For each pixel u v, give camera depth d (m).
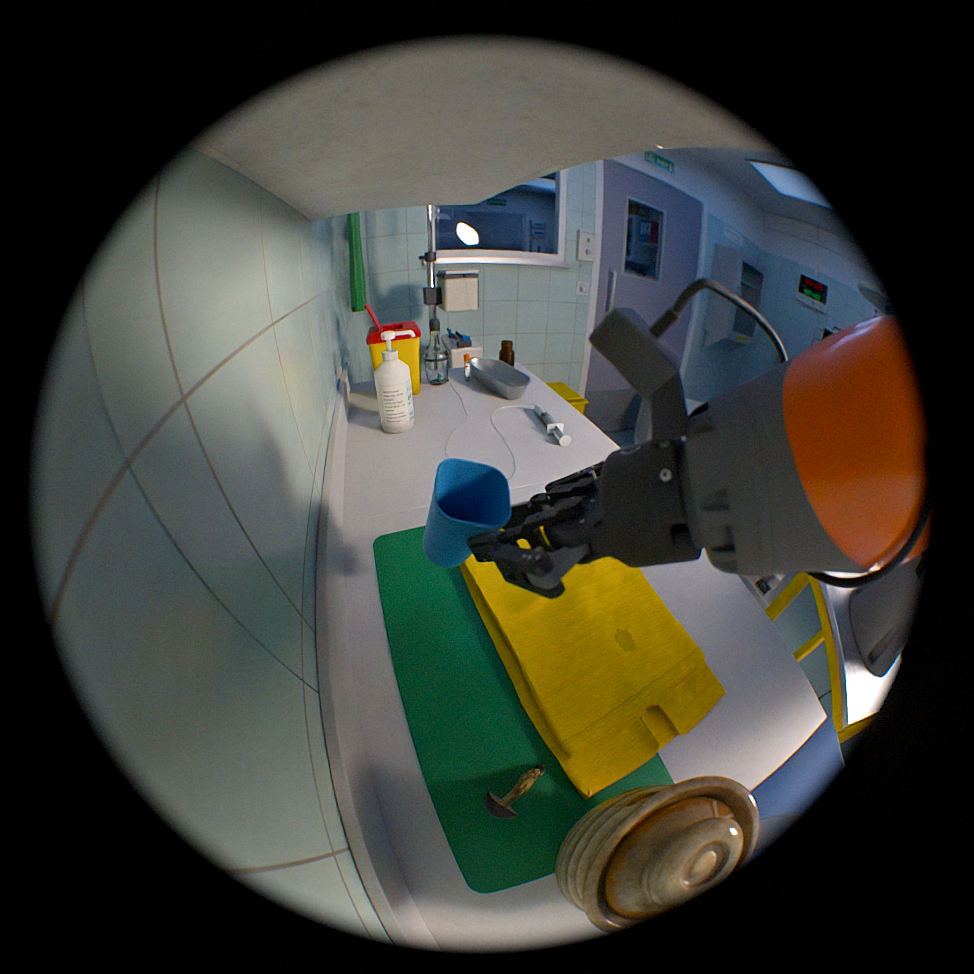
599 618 0.338
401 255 1.316
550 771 0.222
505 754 0.238
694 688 0.263
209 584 0.121
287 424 0.303
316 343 0.486
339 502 0.469
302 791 0.118
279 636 0.187
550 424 0.653
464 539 0.272
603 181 1.222
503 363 0.896
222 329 0.154
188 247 0.088
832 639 0.285
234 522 0.164
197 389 0.128
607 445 0.640
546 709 0.260
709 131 0.058
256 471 0.211
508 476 0.558
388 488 0.533
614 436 2.457
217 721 0.085
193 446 0.125
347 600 0.369
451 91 0.077
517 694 0.286
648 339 0.125
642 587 0.370
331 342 0.656
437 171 0.249
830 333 1.098
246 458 0.195
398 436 0.661
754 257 1.671
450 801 0.200
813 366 0.079
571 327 1.833
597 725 0.247
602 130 0.112
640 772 0.206
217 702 0.092
